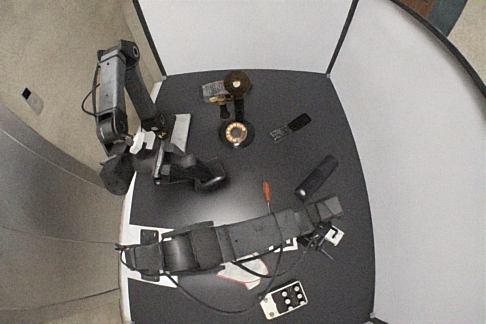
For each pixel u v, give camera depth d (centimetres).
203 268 22.5
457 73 15.5
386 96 45.4
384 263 43.4
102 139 31.0
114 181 30.1
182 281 49.1
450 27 14.8
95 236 92.7
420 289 23.6
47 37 38.9
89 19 66.0
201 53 77.0
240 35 68.5
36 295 27.9
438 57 19.8
